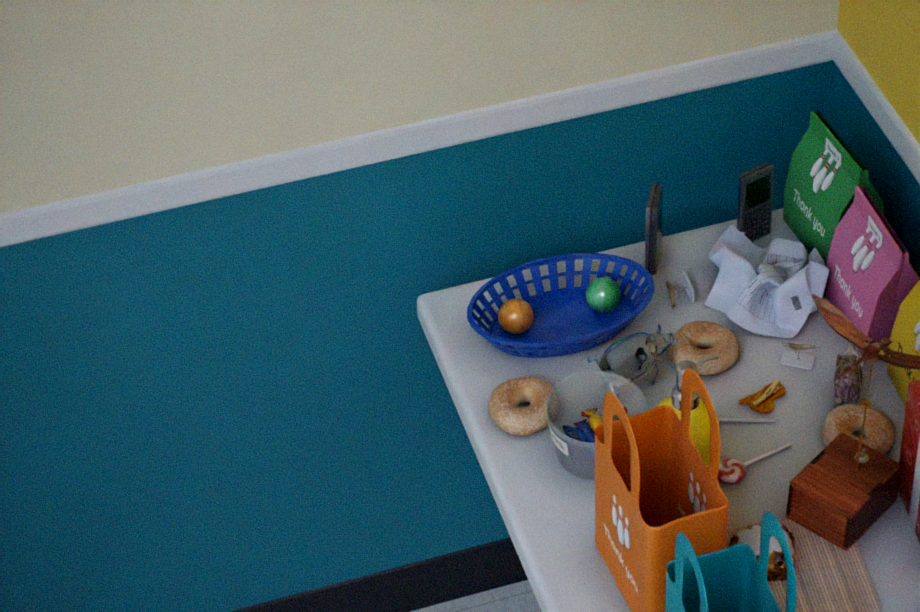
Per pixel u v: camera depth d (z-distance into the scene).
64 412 3.005
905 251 2.726
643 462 2.556
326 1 2.713
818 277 2.863
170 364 3.011
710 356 2.556
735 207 3.161
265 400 3.110
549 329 2.870
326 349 3.085
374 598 3.451
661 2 2.880
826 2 2.969
